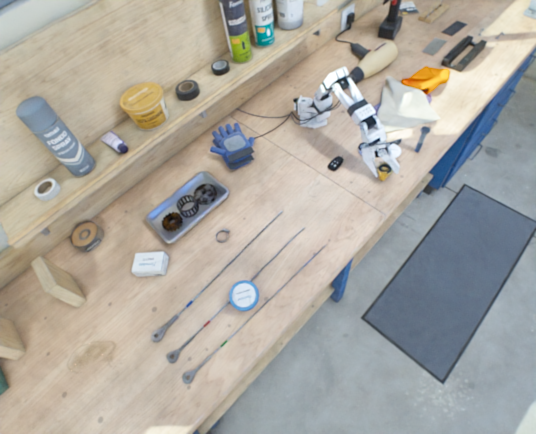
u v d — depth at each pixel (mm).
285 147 1051
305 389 1450
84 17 685
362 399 1398
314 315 1625
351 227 860
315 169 985
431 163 939
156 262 843
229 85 909
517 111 2176
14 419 708
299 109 1067
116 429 673
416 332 1510
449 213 1822
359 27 1383
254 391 1474
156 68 875
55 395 727
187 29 875
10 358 763
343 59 1270
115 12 723
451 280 1618
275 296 786
